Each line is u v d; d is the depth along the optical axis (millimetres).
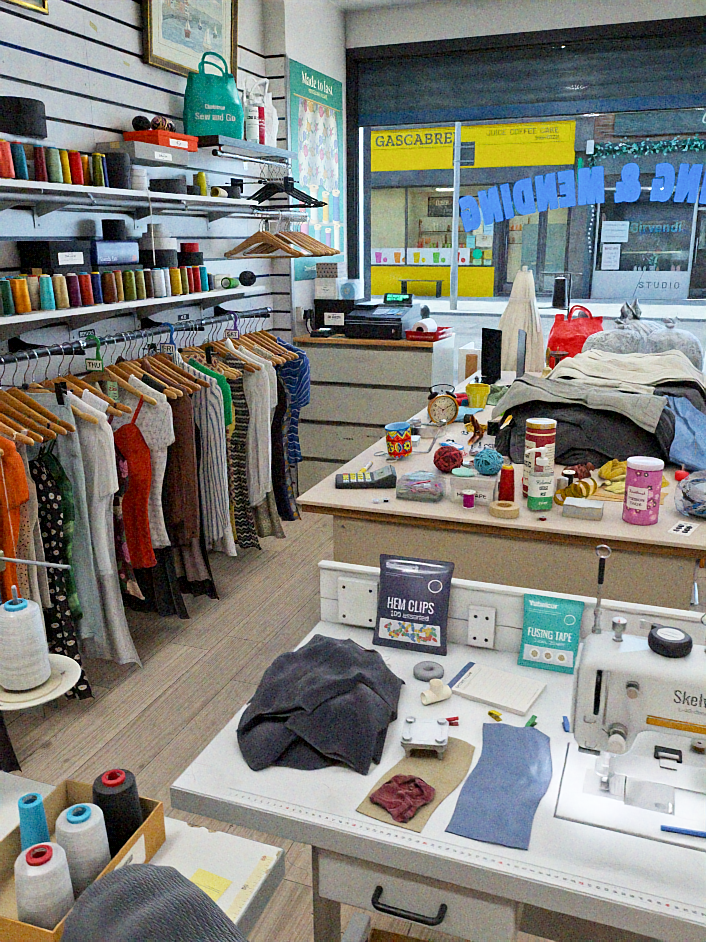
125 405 2597
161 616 3416
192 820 2216
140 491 2837
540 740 1276
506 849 1057
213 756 1251
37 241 2679
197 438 3107
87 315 2975
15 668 997
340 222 5051
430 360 4278
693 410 2915
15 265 2726
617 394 2607
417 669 1472
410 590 1550
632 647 1107
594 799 1146
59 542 2428
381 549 2238
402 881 1088
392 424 2664
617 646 1110
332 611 1678
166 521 2980
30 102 2461
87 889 587
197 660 3057
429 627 1540
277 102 4244
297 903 1937
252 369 3363
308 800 1152
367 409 4477
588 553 2035
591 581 2051
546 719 1342
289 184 3784
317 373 4527
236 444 3494
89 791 1068
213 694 2828
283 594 3620
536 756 1241
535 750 1254
